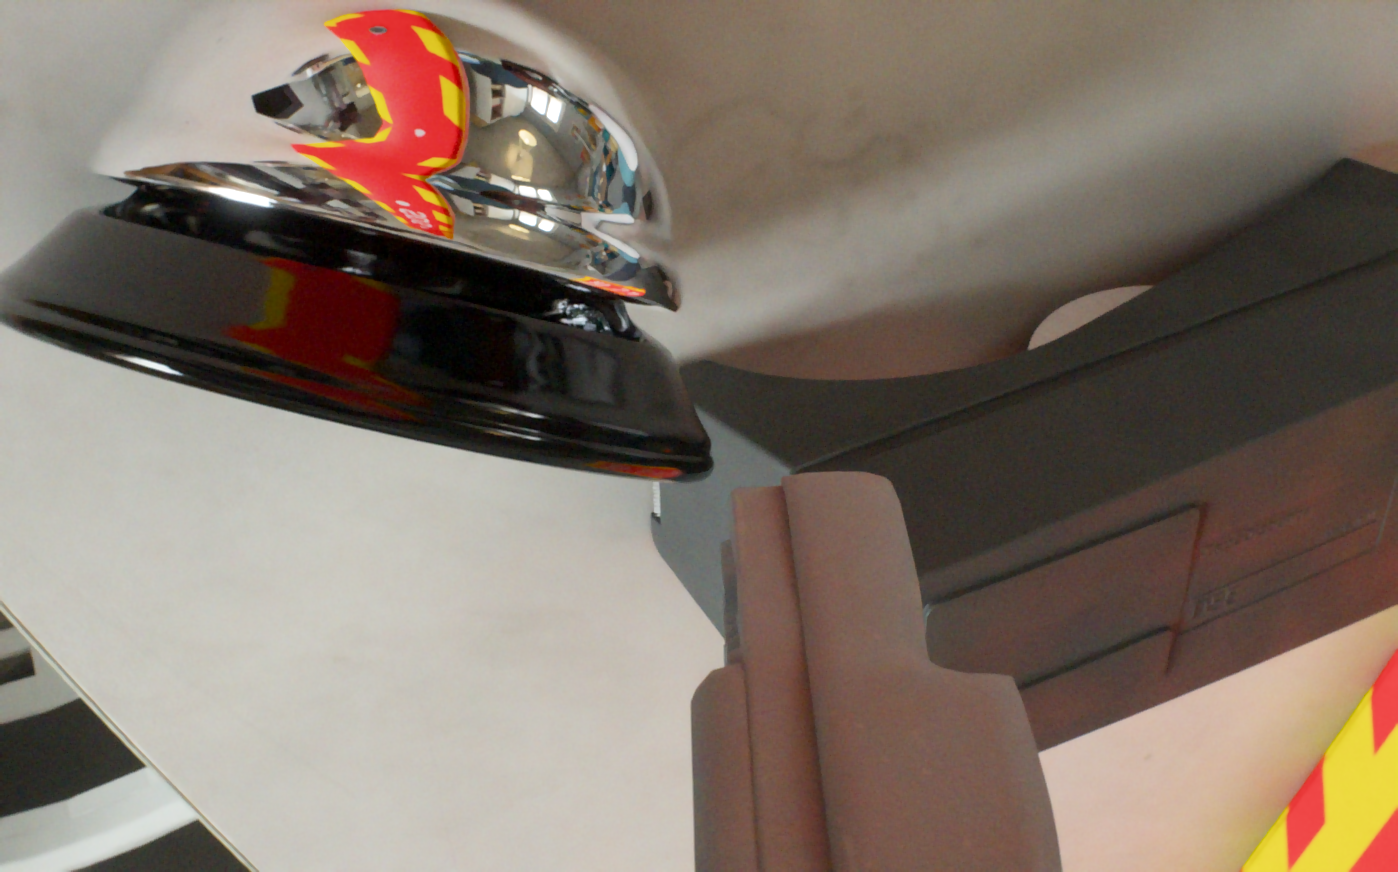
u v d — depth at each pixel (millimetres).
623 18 220
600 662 288
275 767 268
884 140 251
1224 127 282
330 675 262
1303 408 229
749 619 90
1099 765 383
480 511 257
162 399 221
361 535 249
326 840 283
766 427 234
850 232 258
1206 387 233
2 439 213
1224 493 228
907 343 277
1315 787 438
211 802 266
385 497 247
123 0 188
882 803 75
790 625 89
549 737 293
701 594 264
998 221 270
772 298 259
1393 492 251
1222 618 247
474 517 257
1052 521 215
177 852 834
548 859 313
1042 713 237
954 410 231
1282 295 250
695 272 249
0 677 967
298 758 269
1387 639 418
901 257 266
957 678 84
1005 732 80
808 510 99
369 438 240
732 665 87
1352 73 289
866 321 270
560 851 313
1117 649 237
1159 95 270
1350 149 300
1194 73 271
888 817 74
